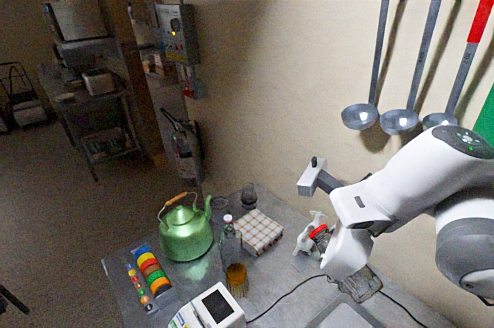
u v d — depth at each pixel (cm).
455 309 77.3
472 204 33.8
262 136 121.8
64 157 355.8
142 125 302.3
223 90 133.8
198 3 122.5
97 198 279.7
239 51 111.8
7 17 410.6
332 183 47.2
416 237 78.6
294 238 105.6
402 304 82.0
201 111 163.6
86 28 241.8
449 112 57.9
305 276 91.8
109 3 231.4
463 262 30.7
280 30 89.9
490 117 49.3
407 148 37.2
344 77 77.5
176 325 71.1
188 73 157.6
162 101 512.4
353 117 75.4
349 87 77.5
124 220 250.2
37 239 236.9
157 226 241.3
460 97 57.4
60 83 318.3
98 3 239.4
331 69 80.0
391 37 63.7
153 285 85.8
